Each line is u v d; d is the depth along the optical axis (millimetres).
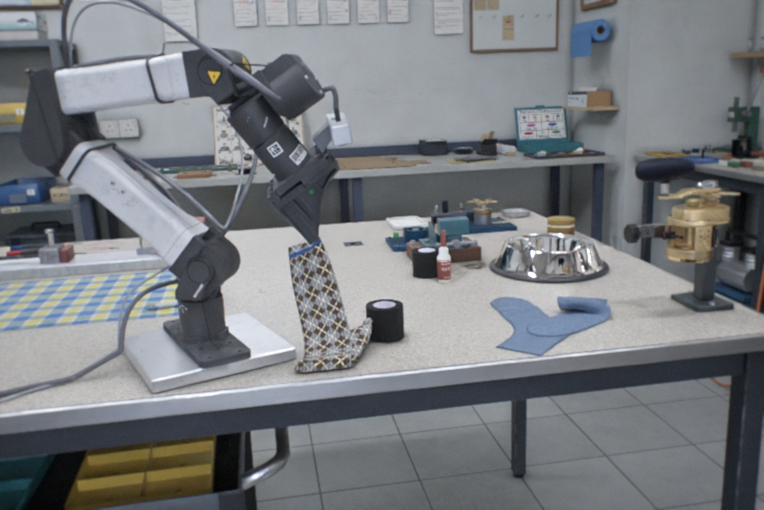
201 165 3571
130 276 1467
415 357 979
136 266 1519
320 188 955
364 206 3781
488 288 1289
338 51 3584
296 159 930
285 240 1758
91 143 967
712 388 2705
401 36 3622
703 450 2266
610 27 3379
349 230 1849
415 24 3621
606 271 1349
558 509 1986
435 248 1392
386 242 1677
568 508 1989
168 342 1021
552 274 1312
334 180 3722
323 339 996
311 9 3507
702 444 2302
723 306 1122
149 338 1041
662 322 1079
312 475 2208
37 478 1085
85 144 953
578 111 3780
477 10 3647
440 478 2164
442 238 1321
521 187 3911
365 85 3644
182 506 974
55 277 1486
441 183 3827
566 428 2441
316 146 984
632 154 3336
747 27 3298
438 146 3620
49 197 3321
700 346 999
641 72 3256
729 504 1120
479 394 994
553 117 3715
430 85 3702
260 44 3512
